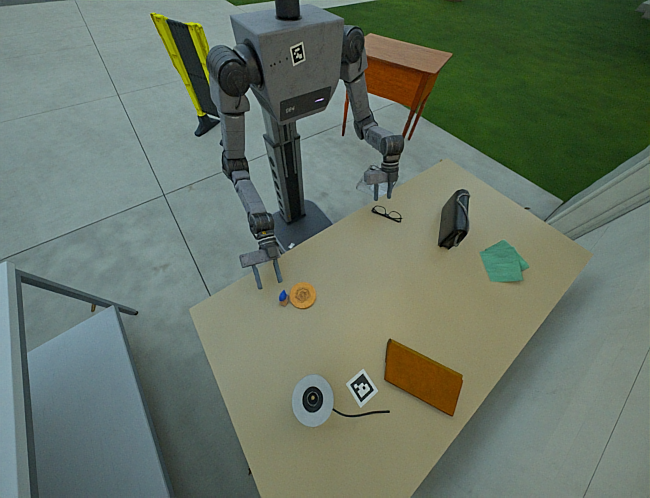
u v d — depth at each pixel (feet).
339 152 8.145
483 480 1.845
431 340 2.337
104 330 3.979
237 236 6.022
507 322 2.464
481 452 2.089
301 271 2.716
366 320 2.426
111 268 5.404
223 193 6.858
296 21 2.014
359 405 2.017
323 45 2.175
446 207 3.127
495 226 3.197
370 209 3.294
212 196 6.776
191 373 4.289
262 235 2.367
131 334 4.626
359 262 2.809
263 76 2.073
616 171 5.254
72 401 3.422
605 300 2.615
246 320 2.385
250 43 1.968
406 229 3.115
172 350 4.491
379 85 6.606
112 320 4.074
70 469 3.026
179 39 6.153
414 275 2.736
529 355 2.760
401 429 1.936
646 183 4.002
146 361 4.373
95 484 2.958
